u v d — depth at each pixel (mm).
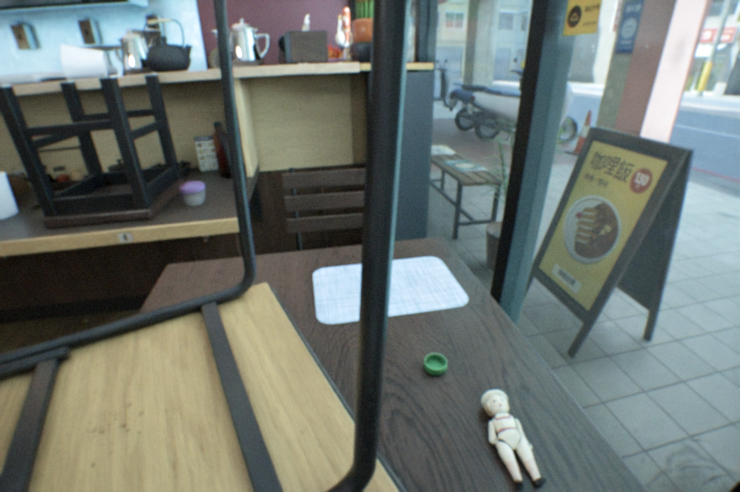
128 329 453
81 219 972
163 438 322
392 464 345
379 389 214
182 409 352
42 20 2552
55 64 2705
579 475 325
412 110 1341
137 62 1250
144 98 1364
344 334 523
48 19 2558
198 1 2720
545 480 317
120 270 1673
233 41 1195
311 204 1196
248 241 499
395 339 511
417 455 353
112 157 1439
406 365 466
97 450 308
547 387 424
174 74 1133
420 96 1322
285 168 1610
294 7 2875
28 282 1606
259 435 315
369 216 161
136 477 287
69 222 970
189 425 335
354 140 1621
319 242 1810
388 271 176
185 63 1203
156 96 1108
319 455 310
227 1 2761
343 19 2481
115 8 2622
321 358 480
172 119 1422
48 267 1593
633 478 319
